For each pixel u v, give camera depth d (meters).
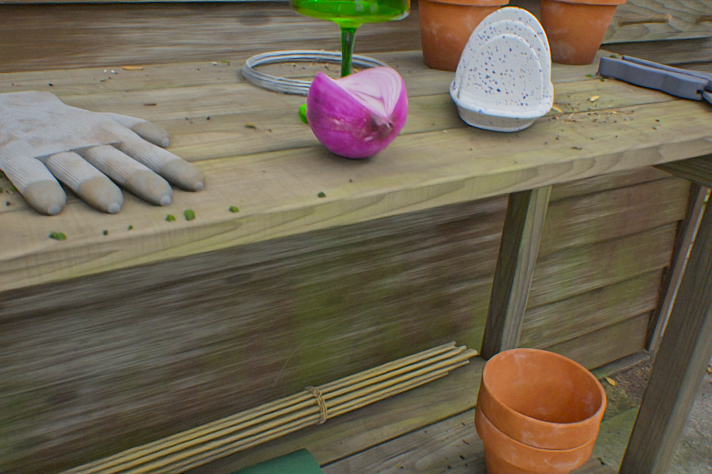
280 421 0.920
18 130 0.432
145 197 0.382
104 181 0.380
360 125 0.435
